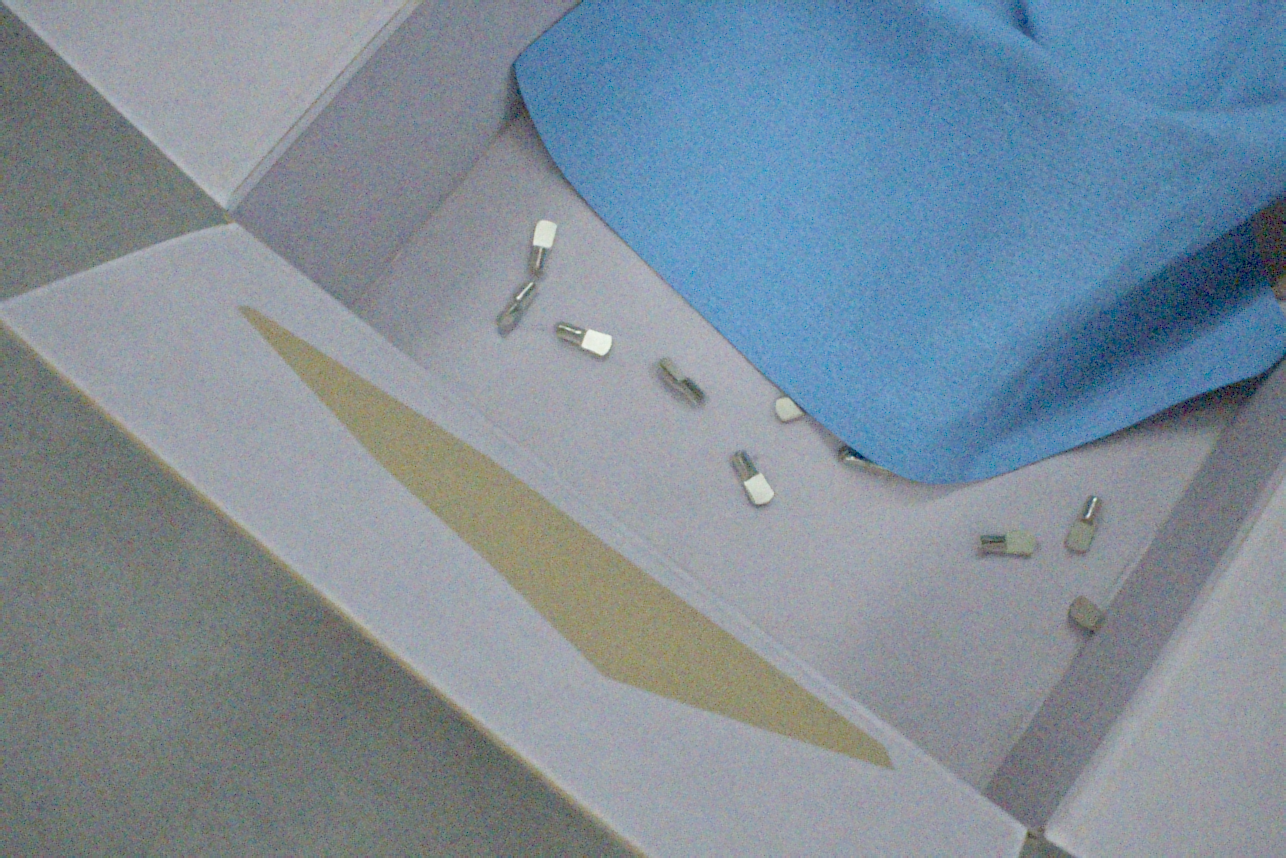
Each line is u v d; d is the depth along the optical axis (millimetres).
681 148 477
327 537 290
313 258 421
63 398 462
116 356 301
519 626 297
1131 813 317
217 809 429
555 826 428
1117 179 404
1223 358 448
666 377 454
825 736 316
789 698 320
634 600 320
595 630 307
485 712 275
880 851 295
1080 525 445
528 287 462
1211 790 312
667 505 450
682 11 490
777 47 490
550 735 278
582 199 475
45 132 486
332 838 427
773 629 440
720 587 443
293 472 300
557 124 471
